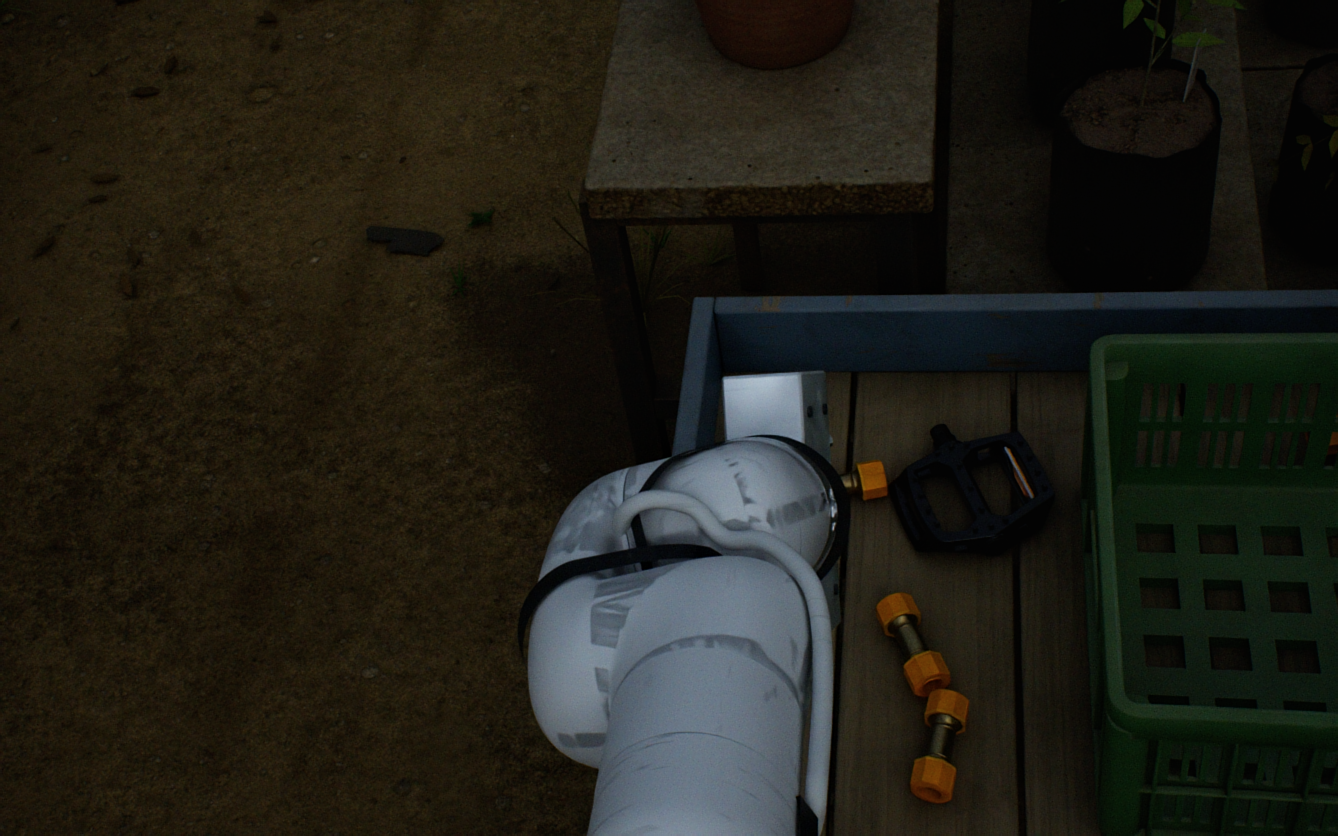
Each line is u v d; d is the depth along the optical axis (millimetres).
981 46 1954
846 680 1318
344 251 2810
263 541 2464
